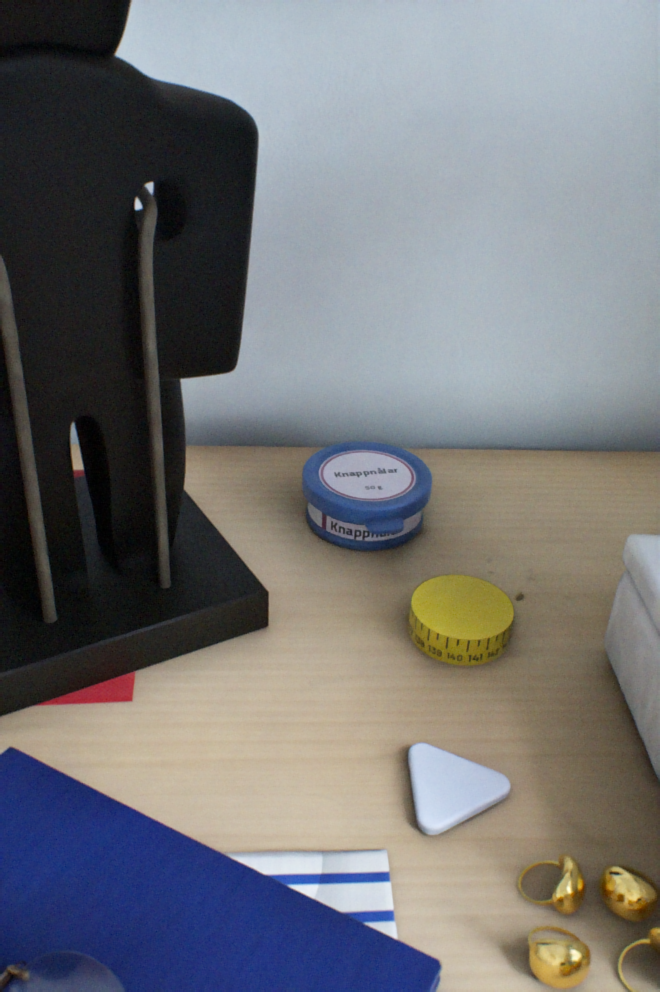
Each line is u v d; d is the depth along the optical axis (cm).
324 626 48.9
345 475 55.5
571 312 61.6
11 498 42.3
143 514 46.6
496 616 47.6
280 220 57.7
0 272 35.8
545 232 58.7
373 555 54.1
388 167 56.3
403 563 53.6
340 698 44.7
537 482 61.3
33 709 43.4
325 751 42.0
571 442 66.7
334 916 34.1
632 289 60.9
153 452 43.0
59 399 40.8
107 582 47.2
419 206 57.6
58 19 34.1
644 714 41.8
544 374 63.8
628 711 44.8
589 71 54.0
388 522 52.7
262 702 44.3
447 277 60.0
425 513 57.8
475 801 39.4
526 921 35.7
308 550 54.3
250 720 43.4
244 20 51.9
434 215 57.9
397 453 57.6
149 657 45.5
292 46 52.7
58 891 34.5
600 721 44.2
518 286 60.5
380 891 36.2
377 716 43.9
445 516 57.6
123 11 35.4
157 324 41.3
